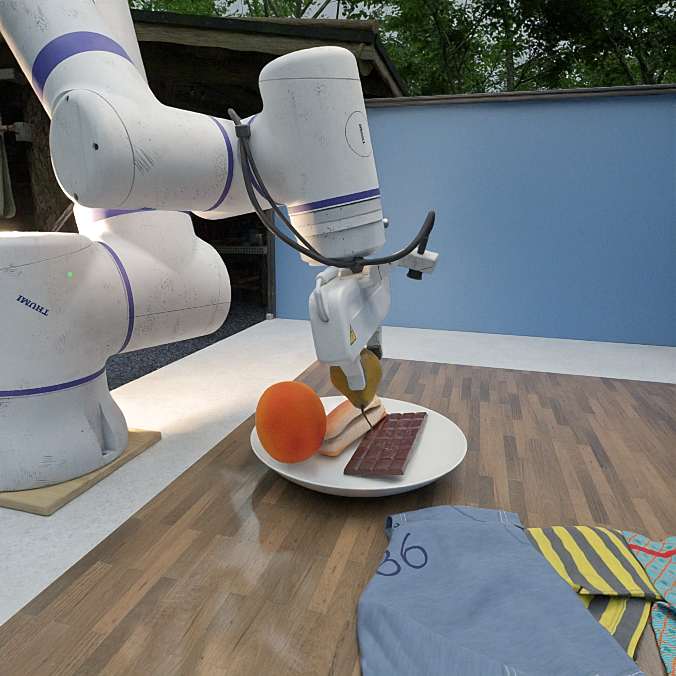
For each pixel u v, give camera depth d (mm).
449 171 1382
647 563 451
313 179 476
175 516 540
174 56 3415
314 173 474
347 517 543
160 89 4291
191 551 484
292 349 1240
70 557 475
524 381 1016
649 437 758
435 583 433
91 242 616
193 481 612
